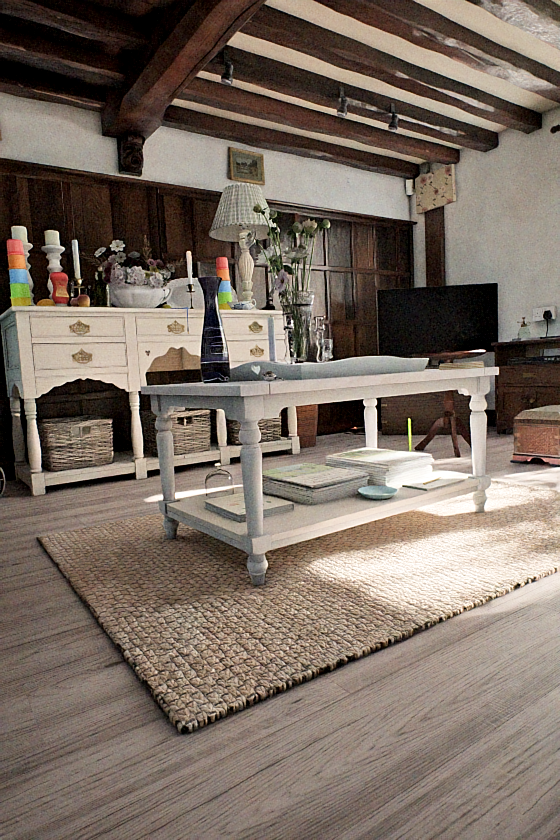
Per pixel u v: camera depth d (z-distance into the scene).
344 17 2.539
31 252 2.970
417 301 4.007
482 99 3.311
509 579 1.270
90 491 2.566
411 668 0.946
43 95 2.914
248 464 1.273
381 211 4.440
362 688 0.896
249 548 1.292
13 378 2.669
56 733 0.822
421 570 1.353
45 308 2.489
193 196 3.480
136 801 0.683
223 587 1.311
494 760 0.720
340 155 4.025
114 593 1.312
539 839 0.599
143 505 2.235
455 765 0.715
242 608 1.193
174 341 2.870
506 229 3.966
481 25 2.655
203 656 0.999
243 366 1.616
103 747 0.786
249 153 3.701
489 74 2.939
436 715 0.817
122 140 3.162
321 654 0.986
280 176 3.877
